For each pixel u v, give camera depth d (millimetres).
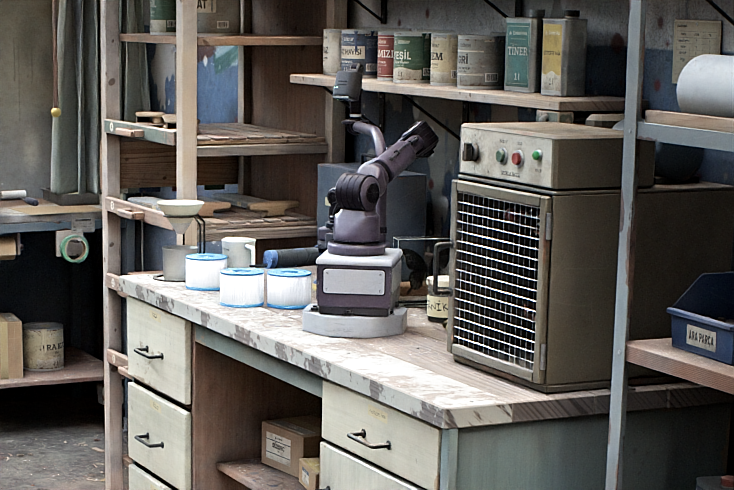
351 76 4516
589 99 3928
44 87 7099
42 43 7054
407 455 3617
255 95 5772
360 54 4824
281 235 5291
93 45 6489
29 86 7076
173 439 4810
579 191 3475
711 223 3605
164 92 6627
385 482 3714
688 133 3076
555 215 3466
